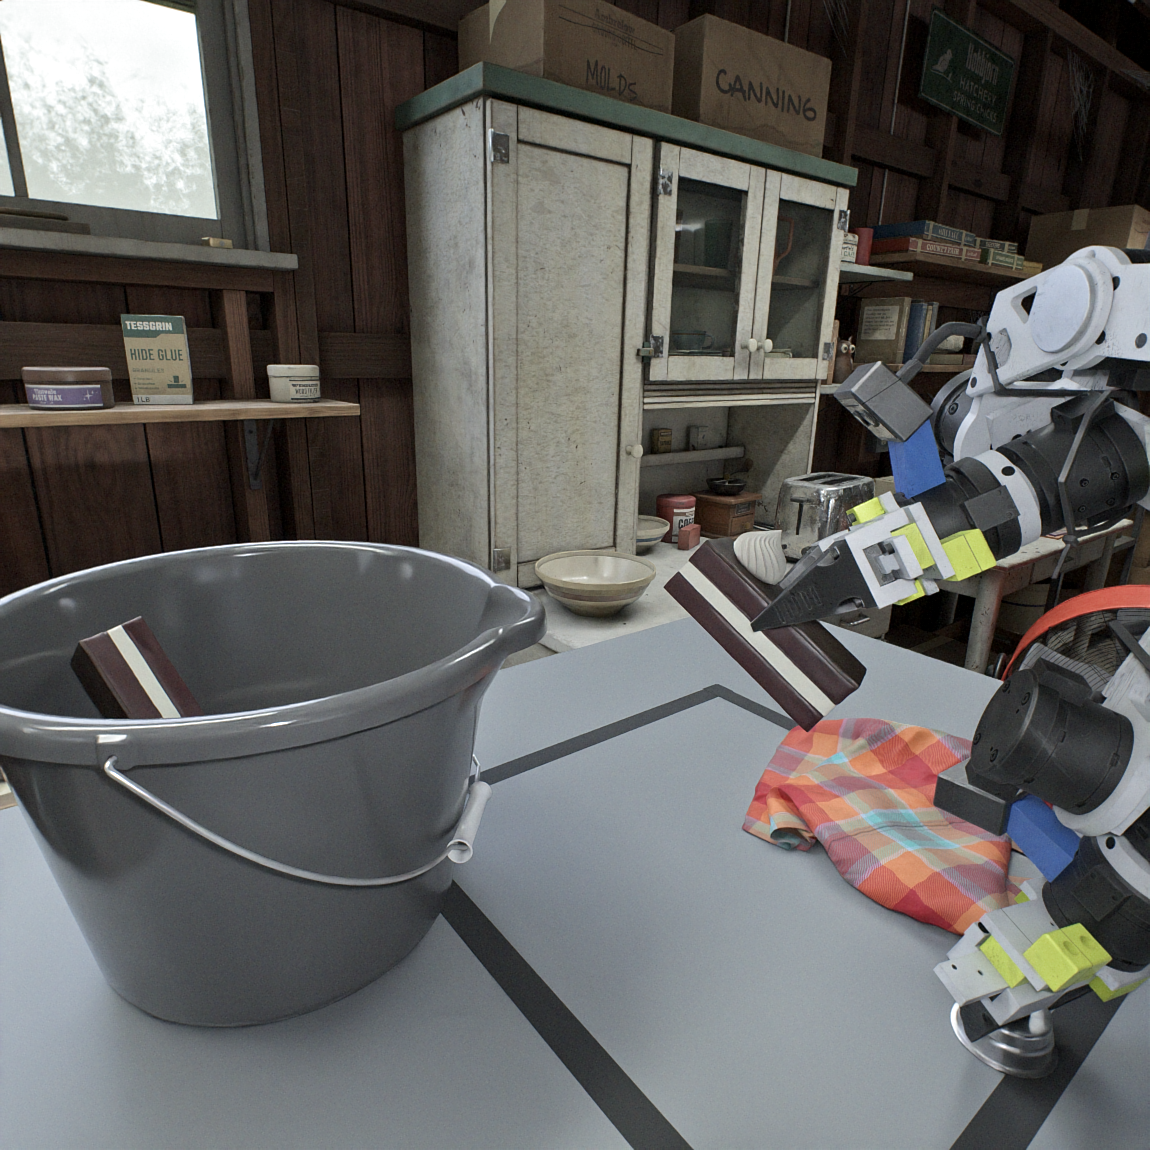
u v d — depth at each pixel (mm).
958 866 576
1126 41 3411
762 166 1653
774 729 848
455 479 1509
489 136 1227
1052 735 364
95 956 454
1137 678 384
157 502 1432
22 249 1140
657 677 976
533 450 1446
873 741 749
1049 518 408
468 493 1477
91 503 1363
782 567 447
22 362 1217
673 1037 464
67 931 536
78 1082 427
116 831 374
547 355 1412
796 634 425
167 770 356
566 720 857
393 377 1612
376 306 1597
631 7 1799
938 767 720
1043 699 369
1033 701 369
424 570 620
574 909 568
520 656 1424
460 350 1412
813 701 425
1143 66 3582
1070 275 362
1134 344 336
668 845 644
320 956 439
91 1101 417
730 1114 418
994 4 2638
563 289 1398
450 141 1321
